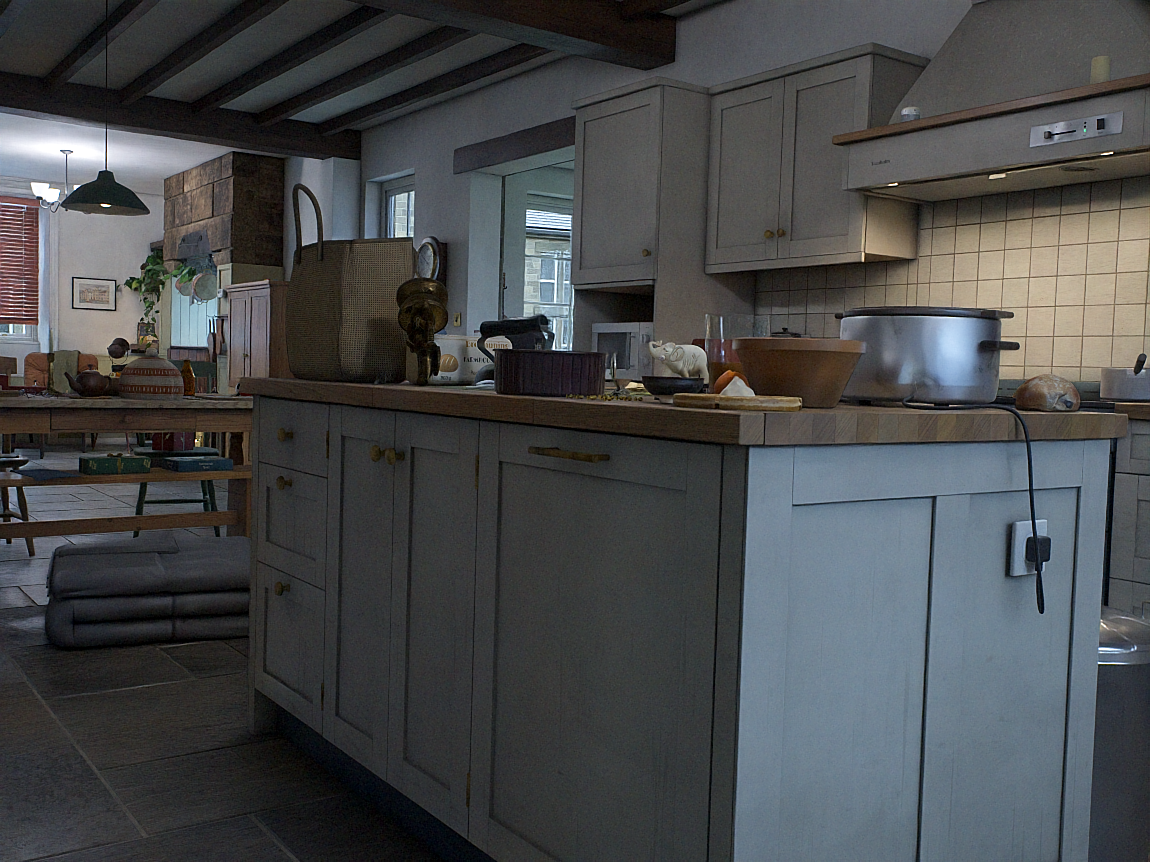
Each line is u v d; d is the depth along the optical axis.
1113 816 2.071
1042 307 3.874
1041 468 1.769
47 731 2.836
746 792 1.426
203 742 2.785
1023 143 3.393
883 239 4.188
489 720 1.903
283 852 2.180
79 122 7.321
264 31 5.903
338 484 2.406
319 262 2.614
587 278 5.035
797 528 1.463
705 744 1.462
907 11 4.340
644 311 5.384
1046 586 1.810
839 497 1.496
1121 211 3.648
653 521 1.558
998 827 1.772
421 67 6.511
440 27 5.729
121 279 11.860
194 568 3.772
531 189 7.849
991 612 1.727
